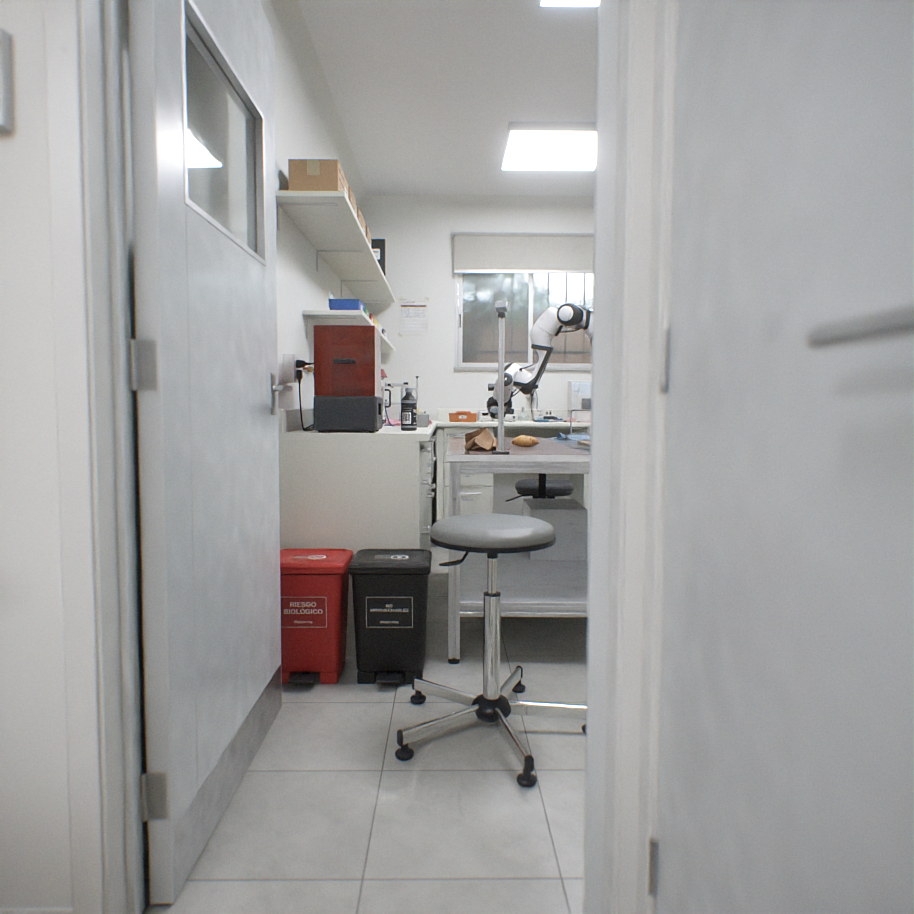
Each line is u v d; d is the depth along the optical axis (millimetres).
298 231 2882
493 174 4389
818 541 596
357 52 2887
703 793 860
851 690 547
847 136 555
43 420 1069
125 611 1149
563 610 2443
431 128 3670
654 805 1049
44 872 1114
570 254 4866
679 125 956
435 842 1444
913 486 475
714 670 826
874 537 518
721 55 811
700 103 877
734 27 774
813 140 607
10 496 1076
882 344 510
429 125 3631
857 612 540
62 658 1093
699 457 877
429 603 3208
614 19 1099
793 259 641
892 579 497
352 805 1577
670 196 991
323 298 3473
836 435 569
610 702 1144
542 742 1878
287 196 2439
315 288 3260
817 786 597
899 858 489
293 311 2793
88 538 1069
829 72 582
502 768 1742
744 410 745
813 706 604
